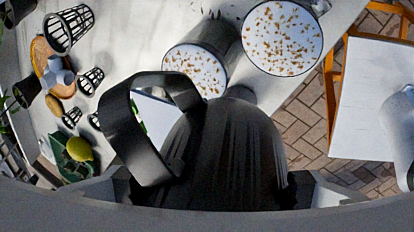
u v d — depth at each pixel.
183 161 0.113
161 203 0.092
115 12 0.385
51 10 0.426
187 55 0.274
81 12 0.406
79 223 0.052
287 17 0.207
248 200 0.091
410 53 0.394
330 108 0.795
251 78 0.382
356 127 0.579
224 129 0.131
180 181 0.100
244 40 0.241
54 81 0.491
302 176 0.101
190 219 0.059
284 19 0.209
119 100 0.087
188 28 0.363
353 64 0.481
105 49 0.448
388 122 0.469
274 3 0.206
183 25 0.362
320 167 1.618
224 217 0.060
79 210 0.058
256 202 0.091
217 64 0.271
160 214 0.061
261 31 0.225
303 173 0.103
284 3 0.203
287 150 1.626
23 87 0.560
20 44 0.547
